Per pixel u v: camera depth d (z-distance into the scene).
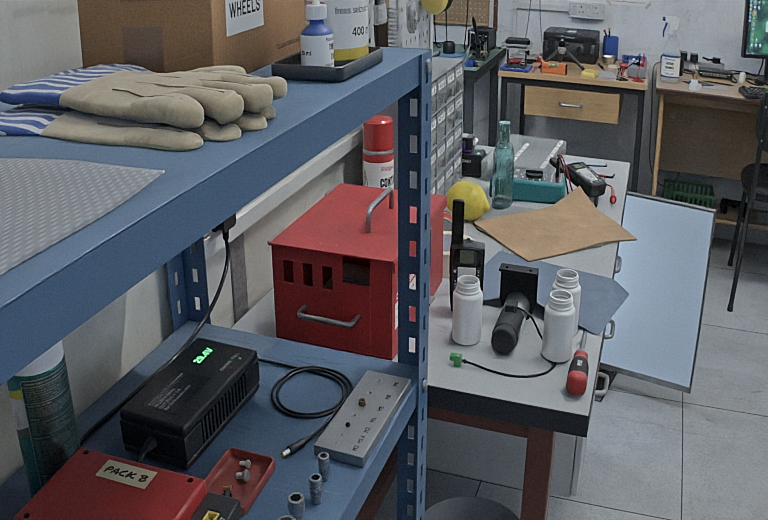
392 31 1.844
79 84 0.618
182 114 0.523
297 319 1.203
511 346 1.167
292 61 0.769
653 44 3.687
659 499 2.119
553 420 1.055
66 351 0.908
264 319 1.298
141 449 0.837
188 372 0.899
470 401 1.095
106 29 0.723
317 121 0.610
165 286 1.100
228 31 0.713
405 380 0.957
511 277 1.267
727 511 2.050
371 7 1.696
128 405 0.838
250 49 0.760
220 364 0.915
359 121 0.696
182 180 0.462
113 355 0.999
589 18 3.735
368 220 1.196
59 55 0.840
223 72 0.617
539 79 3.365
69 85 0.616
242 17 0.736
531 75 3.373
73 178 0.470
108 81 0.614
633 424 2.449
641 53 3.724
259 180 0.530
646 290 2.461
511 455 1.898
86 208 0.418
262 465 0.827
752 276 3.422
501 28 3.956
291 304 1.198
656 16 3.639
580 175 1.792
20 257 0.359
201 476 0.817
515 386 1.104
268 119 0.591
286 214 1.451
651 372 2.528
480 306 1.196
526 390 1.094
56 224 0.398
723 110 3.565
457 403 1.104
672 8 3.596
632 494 2.147
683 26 3.602
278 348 1.058
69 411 0.732
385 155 1.577
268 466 0.825
